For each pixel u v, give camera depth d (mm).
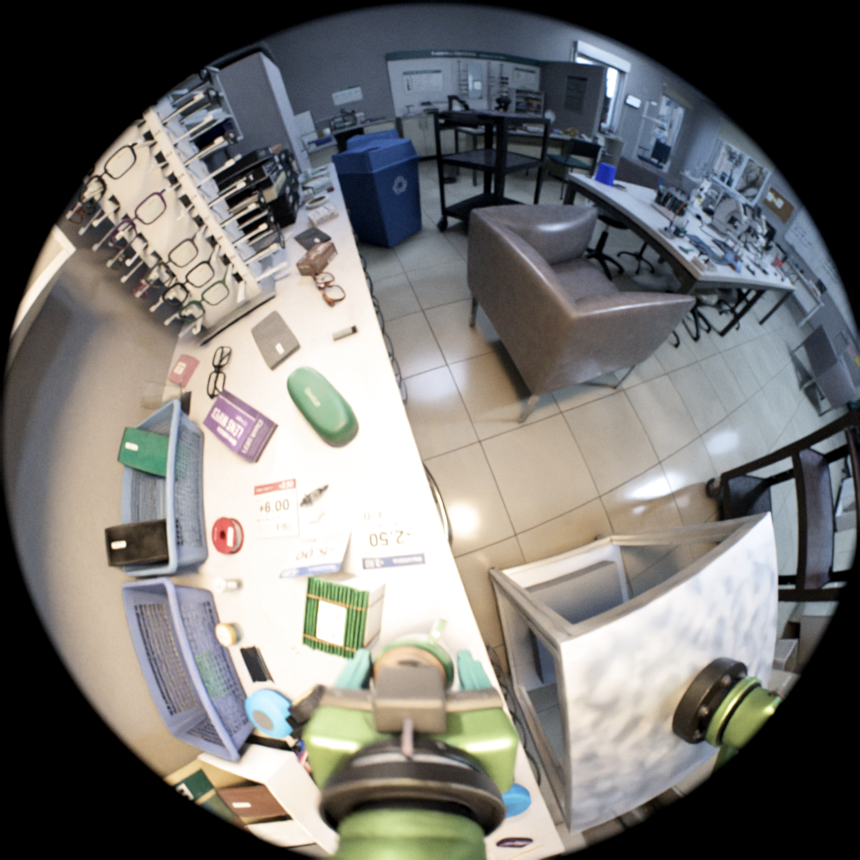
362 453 380
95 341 248
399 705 75
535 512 1122
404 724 71
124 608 198
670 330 777
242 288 451
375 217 1599
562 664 251
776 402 1147
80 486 196
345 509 354
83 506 193
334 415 357
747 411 1161
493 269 865
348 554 332
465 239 1850
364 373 427
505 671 881
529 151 2085
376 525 340
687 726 126
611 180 890
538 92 1821
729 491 844
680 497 1056
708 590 245
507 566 1053
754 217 571
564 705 238
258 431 367
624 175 1815
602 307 597
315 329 476
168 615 281
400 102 1976
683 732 125
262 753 163
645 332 732
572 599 765
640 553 996
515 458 1213
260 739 202
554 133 1770
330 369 437
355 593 246
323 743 58
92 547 188
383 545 329
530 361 885
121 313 321
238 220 581
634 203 844
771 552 229
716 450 1108
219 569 328
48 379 128
